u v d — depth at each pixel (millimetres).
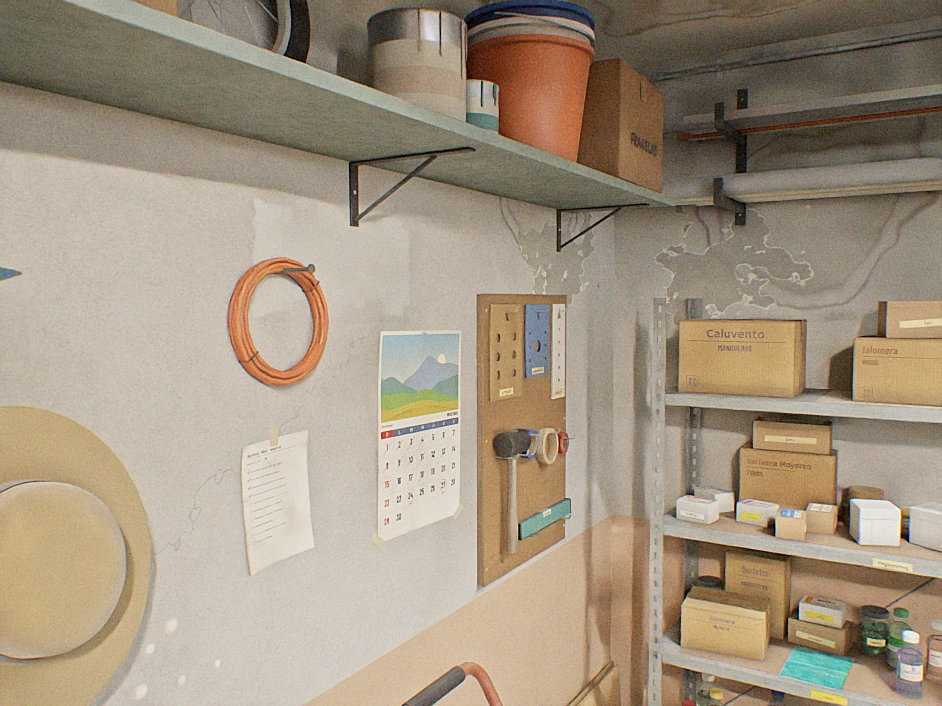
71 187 997
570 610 2365
